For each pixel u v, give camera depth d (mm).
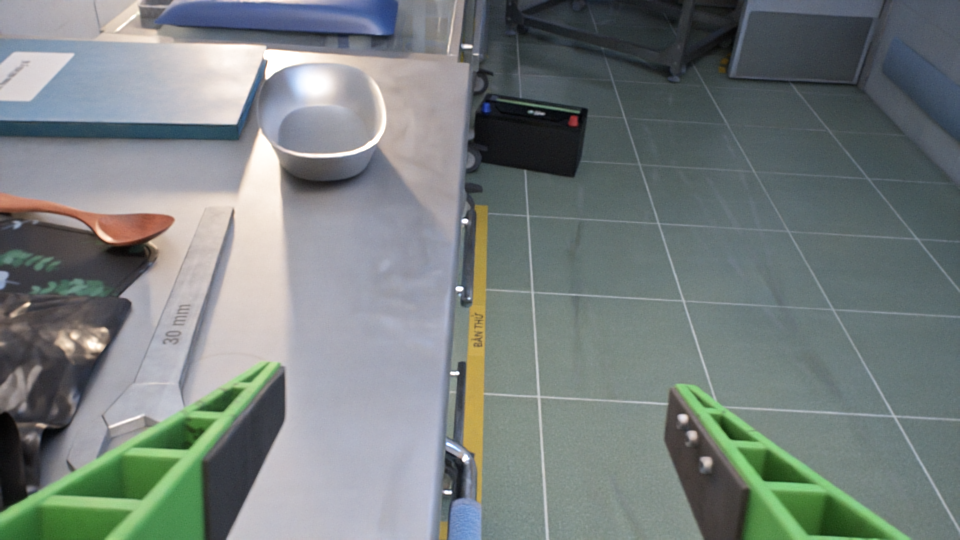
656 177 2719
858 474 1659
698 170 2782
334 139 741
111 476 106
